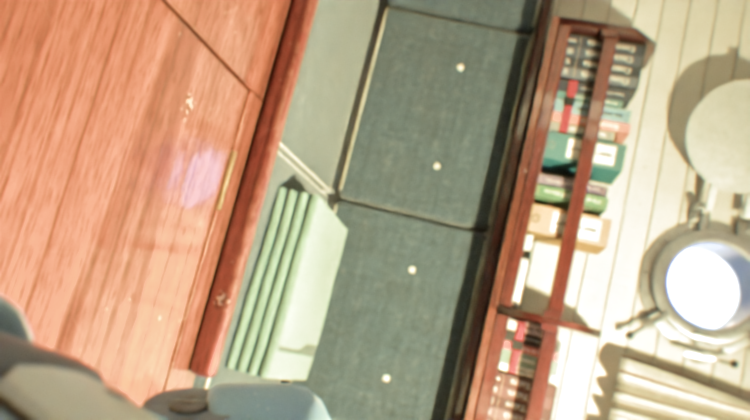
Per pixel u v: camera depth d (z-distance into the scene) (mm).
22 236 322
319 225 1451
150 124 410
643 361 1680
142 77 391
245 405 84
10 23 288
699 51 1880
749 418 1580
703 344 1700
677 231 1791
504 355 1695
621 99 1732
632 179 1845
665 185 1827
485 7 1923
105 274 397
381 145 1872
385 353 1780
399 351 1779
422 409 1752
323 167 1729
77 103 341
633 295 1788
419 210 1840
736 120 1713
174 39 416
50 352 56
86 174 360
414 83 1896
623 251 1813
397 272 1813
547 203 1780
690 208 1799
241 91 524
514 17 1914
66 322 370
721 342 1693
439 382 1761
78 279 372
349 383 1772
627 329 1774
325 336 1794
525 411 1654
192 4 427
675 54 1890
